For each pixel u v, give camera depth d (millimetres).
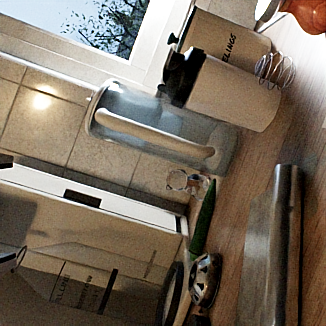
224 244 389
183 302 417
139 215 577
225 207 440
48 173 667
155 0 773
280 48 461
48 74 653
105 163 683
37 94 652
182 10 763
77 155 673
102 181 685
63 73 735
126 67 775
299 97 331
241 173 426
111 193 633
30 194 514
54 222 522
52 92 656
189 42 478
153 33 779
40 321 492
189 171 711
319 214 223
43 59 726
